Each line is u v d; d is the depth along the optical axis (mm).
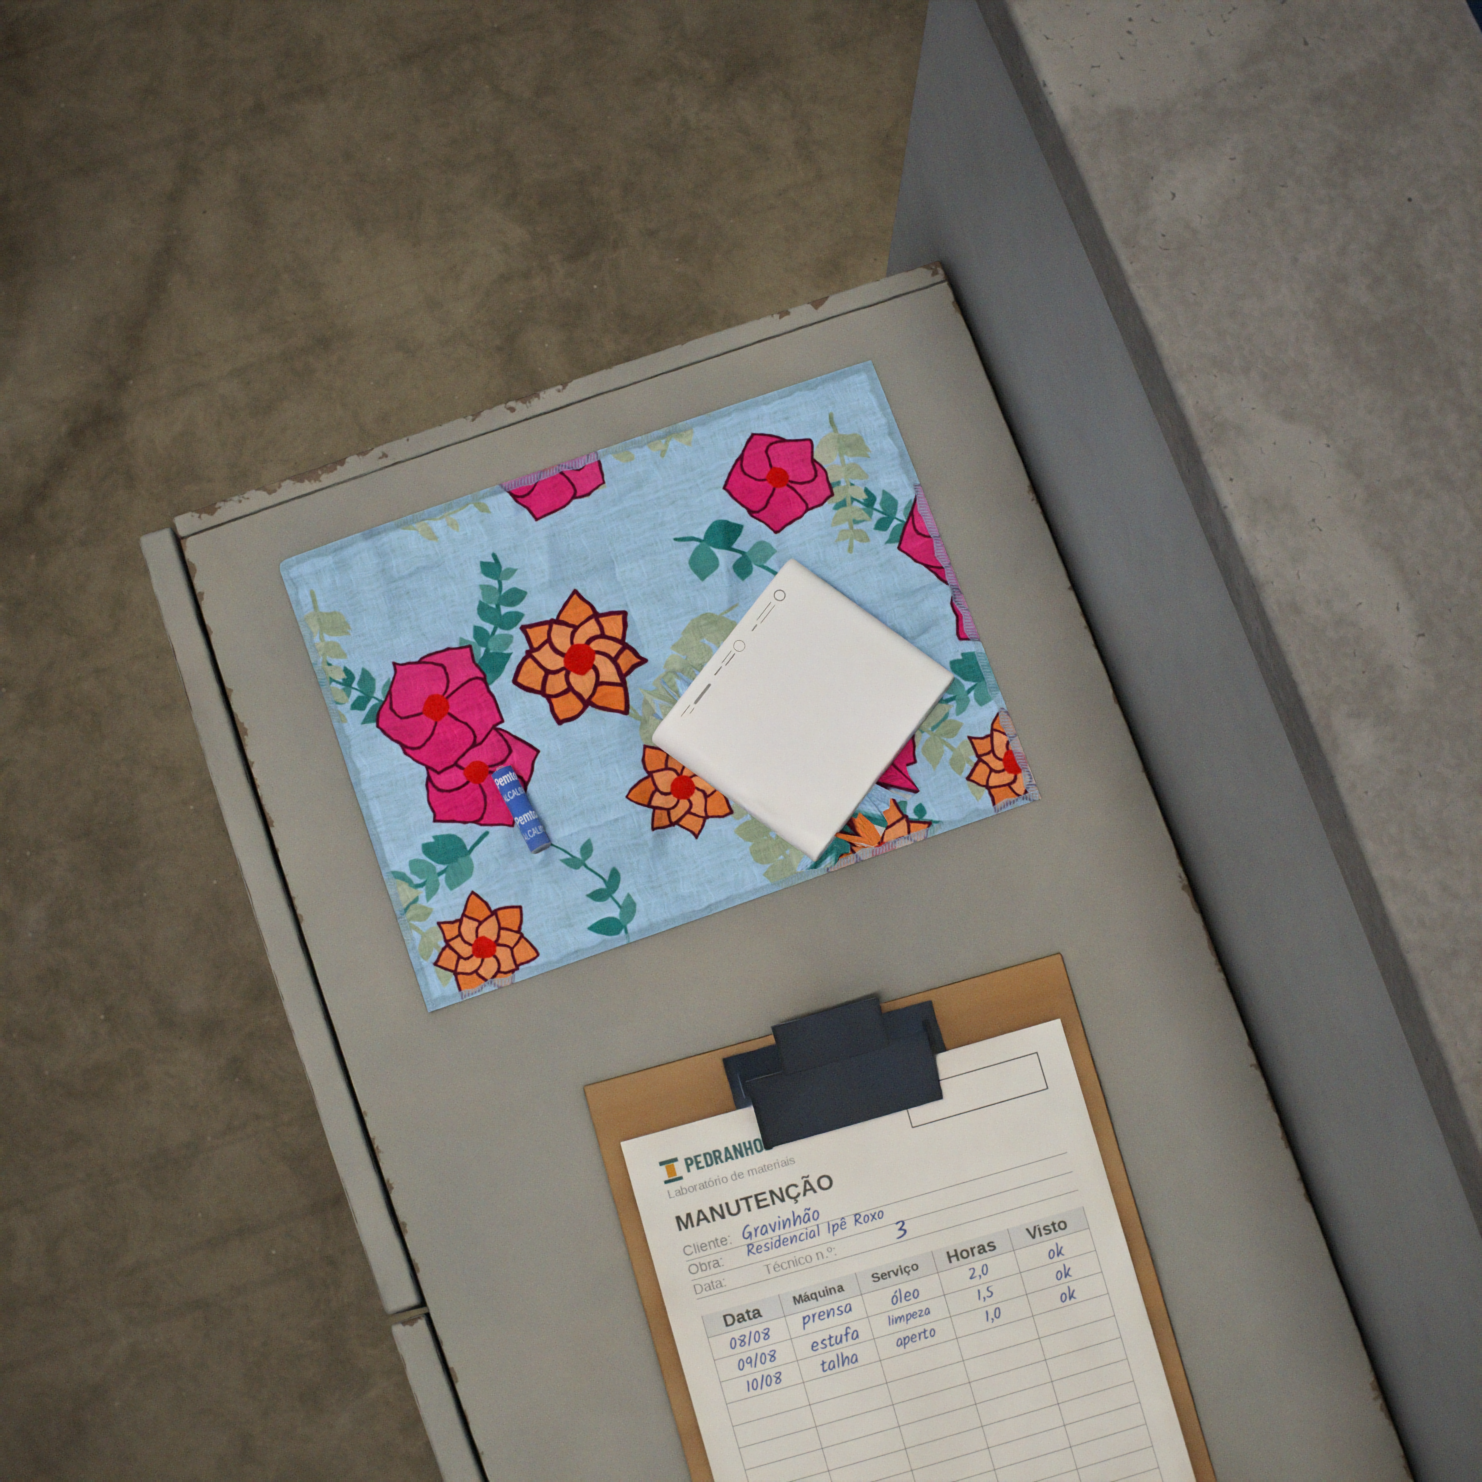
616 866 1113
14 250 3091
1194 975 1106
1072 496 1100
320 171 3115
